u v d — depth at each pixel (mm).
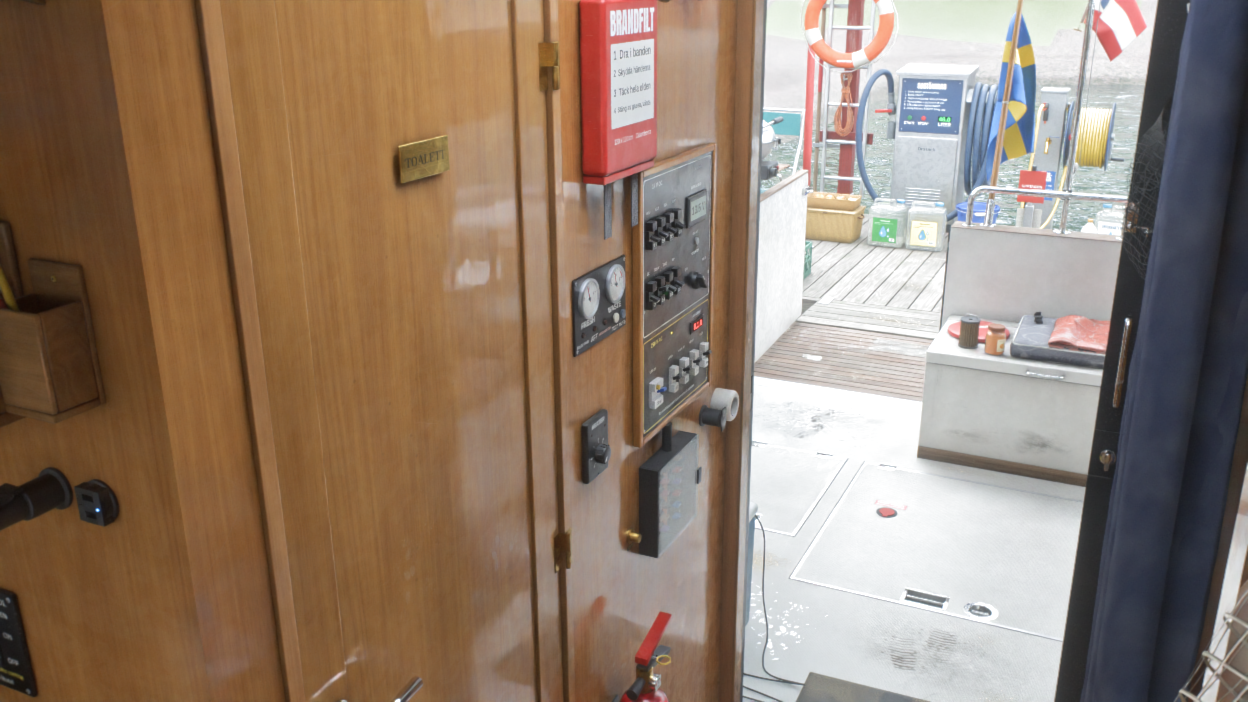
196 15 898
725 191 2075
